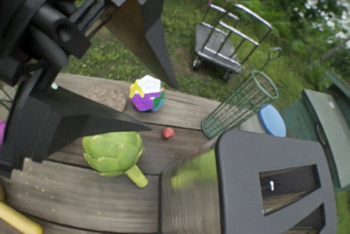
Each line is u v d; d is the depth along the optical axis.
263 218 0.076
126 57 1.437
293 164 0.114
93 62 1.258
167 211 0.178
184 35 2.146
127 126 0.091
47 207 0.164
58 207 0.173
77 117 0.055
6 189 0.138
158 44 0.076
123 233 0.198
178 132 0.329
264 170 0.097
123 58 1.415
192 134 0.339
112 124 0.080
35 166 0.187
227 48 1.772
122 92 0.316
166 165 0.282
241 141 0.102
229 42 1.952
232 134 0.103
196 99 0.401
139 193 0.238
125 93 0.333
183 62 1.684
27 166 0.179
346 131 0.472
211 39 1.745
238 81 1.951
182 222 0.125
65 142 0.054
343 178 0.346
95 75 1.192
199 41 1.572
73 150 0.232
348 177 0.343
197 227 0.096
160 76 0.107
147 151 0.283
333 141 0.443
